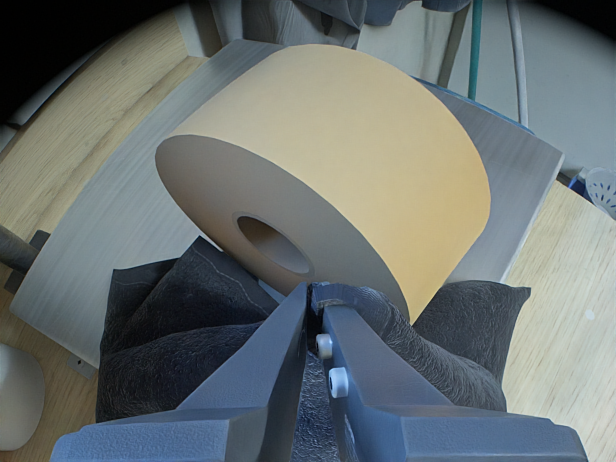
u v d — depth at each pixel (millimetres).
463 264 231
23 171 212
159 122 224
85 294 223
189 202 162
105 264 224
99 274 224
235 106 98
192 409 72
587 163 1052
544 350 281
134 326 205
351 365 84
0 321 267
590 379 282
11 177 204
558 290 281
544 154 233
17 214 238
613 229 284
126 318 214
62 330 223
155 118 224
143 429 51
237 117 96
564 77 757
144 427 51
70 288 223
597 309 282
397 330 111
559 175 1182
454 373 138
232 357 84
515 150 232
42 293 222
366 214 110
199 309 204
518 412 280
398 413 60
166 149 116
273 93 96
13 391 230
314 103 97
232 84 107
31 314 222
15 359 236
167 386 180
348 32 308
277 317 97
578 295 282
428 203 120
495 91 956
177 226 225
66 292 223
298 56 99
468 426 55
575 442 56
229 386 77
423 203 119
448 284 209
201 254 197
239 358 84
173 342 184
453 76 968
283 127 96
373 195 109
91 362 224
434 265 139
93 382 271
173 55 255
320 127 98
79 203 223
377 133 103
